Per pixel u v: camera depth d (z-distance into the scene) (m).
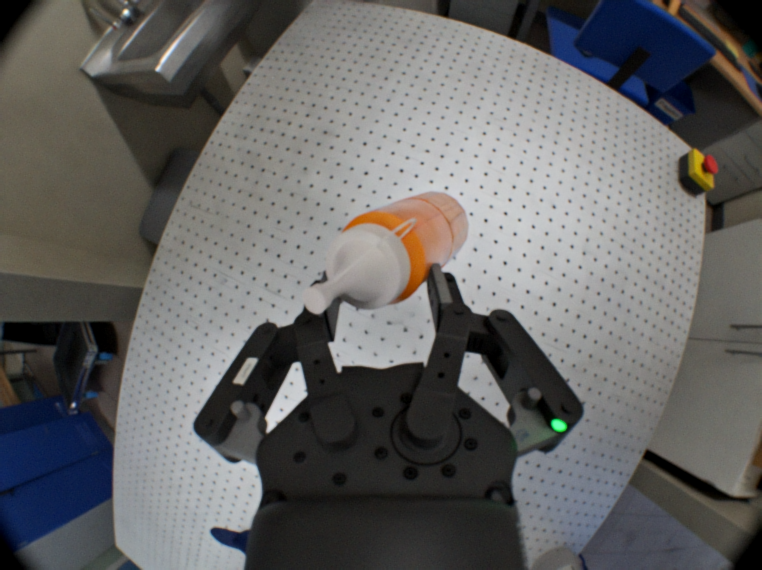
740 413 0.423
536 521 0.380
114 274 0.595
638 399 0.379
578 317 0.406
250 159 0.468
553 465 0.388
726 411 0.486
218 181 0.471
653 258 0.393
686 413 0.666
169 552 0.434
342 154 0.452
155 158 0.766
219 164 0.474
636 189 0.403
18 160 0.314
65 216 0.517
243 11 0.458
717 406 0.533
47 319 0.364
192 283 0.462
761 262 0.466
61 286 0.388
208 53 0.456
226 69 0.848
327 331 0.139
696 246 0.382
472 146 0.435
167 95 0.482
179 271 0.466
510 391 0.107
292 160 0.460
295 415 0.089
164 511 0.441
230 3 0.411
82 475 0.816
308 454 0.078
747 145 0.538
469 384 0.412
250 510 0.426
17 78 0.209
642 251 0.396
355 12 0.479
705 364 0.657
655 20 0.338
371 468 0.074
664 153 0.399
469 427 0.081
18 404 0.802
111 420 1.267
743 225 0.566
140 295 0.636
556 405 0.081
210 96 0.815
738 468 0.341
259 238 0.455
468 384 0.412
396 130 0.448
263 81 0.481
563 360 0.401
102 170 0.587
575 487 0.379
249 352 0.112
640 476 0.703
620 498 0.990
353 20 0.477
